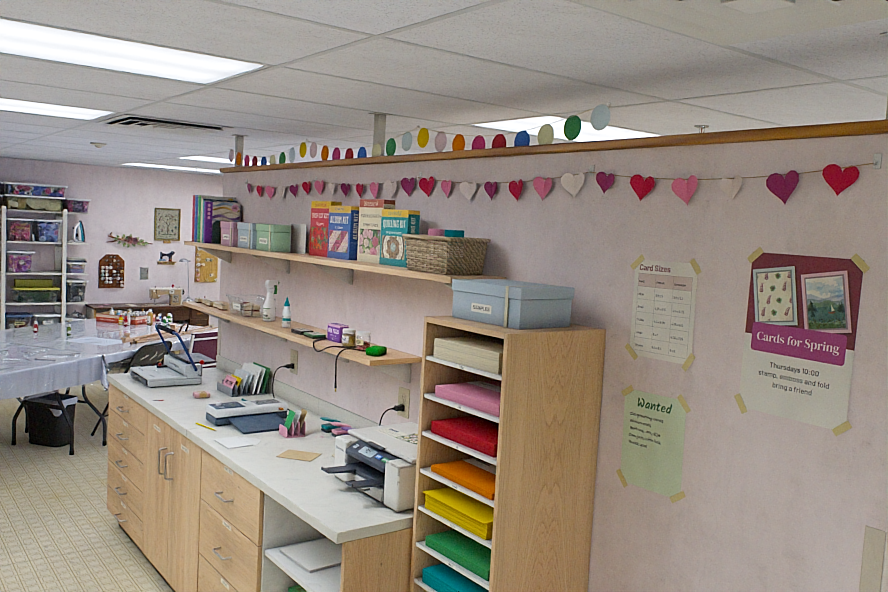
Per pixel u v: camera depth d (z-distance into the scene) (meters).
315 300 3.941
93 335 6.972
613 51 2.128
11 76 3.091
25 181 8.620
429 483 2.566
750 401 2.043
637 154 2.333
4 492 5.126
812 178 1.911
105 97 3.532
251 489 2.974
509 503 2.255
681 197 2.195
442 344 2.448
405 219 3.057
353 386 3.649
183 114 3.985
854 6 1.566
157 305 9.281
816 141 1.902
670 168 2.240
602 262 2.443
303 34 2.130
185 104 3.617
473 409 2.331
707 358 2.147
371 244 3.275
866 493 1.813
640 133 3.789
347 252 3.413
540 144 2.644
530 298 2.311
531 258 2.696
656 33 1.920
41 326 7.334
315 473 2.990
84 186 8.976
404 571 2.599
